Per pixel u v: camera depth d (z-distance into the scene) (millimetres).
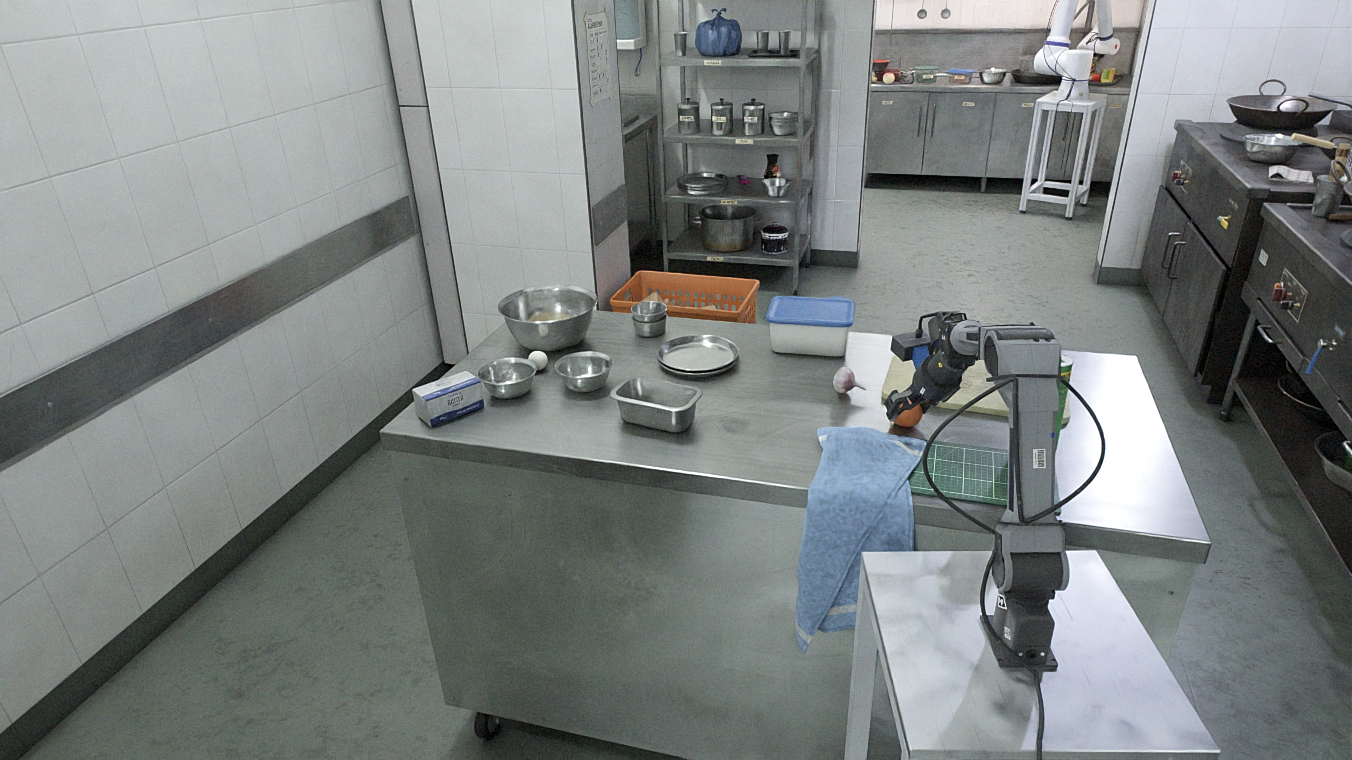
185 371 2514
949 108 6144
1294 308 2747
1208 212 3575
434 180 3440
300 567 2774
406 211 3472
